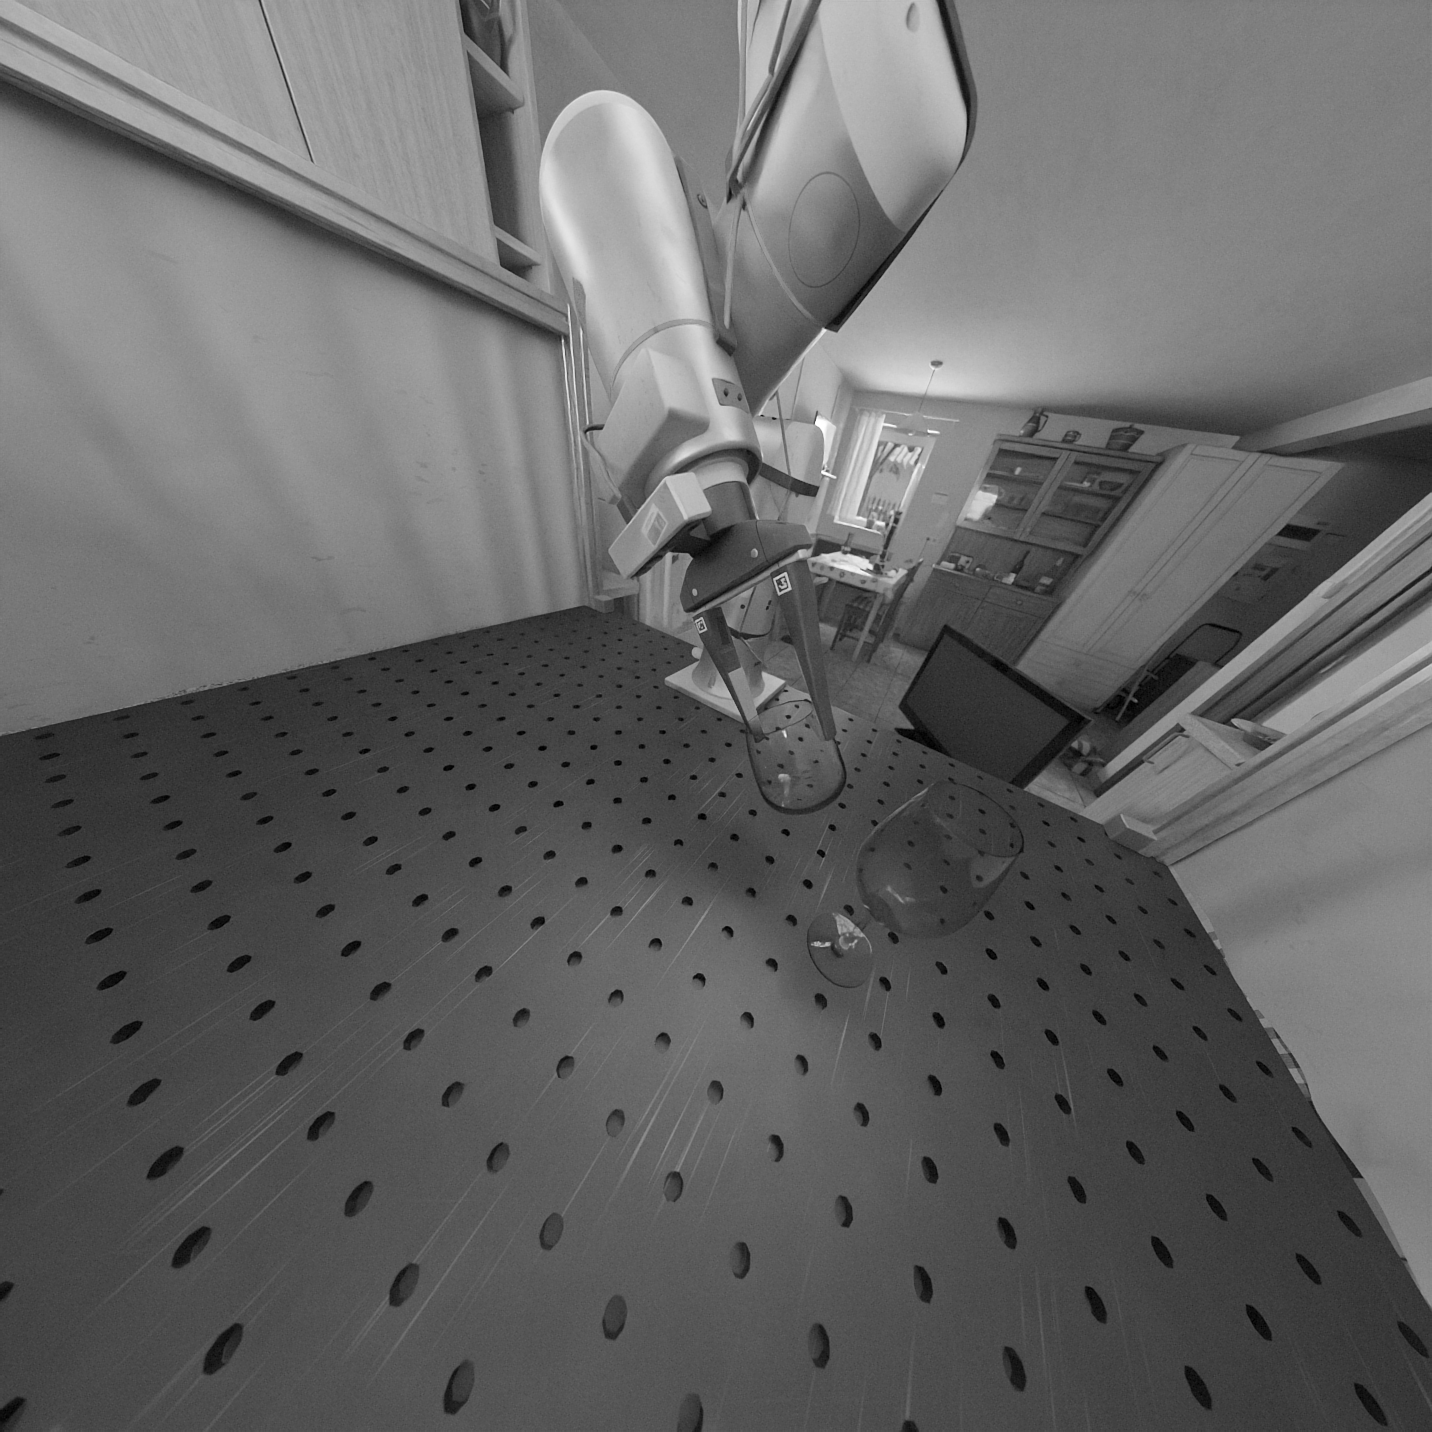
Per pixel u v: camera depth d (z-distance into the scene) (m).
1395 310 1.128
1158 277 1.232
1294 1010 0.332
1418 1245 0.227
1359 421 1.583
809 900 0.372
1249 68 0.678
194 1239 0.169
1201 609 2.810
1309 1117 0.285
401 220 0.406
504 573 0.731
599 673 0.670
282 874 0.301
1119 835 0.525
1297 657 1.430
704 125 1.047
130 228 0.310
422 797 0.389
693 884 0.364
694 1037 0.264
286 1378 0.145
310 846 0.325
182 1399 0.138
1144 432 2.437
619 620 0.897
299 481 0.457
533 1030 0.251
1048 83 0.775
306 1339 0.152
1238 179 0.873
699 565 0.278
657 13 0.799
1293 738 0.401
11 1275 0.150
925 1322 0.182
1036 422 2.675
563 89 0.886
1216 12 0.619
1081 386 2.183
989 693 1.721
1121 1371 0.179
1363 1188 0.439
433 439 0.550
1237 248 1.054
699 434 0.210
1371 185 0.816
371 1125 0.203
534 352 0.609
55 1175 0.171
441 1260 0.173
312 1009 0.238
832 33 0.148
